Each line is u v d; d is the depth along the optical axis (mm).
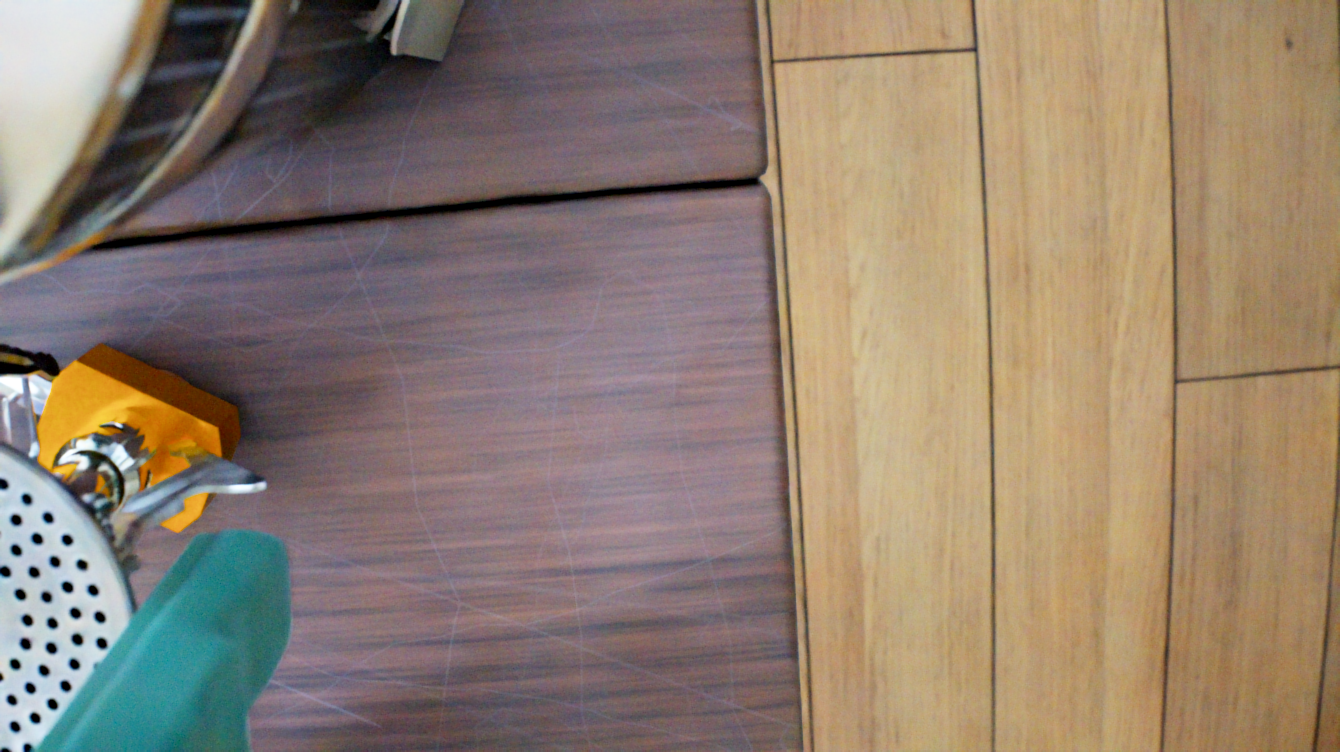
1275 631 1092
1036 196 1004
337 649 267
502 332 253
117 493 216
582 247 250
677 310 253
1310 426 1051
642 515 262
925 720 1100
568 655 268
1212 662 1097
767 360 256
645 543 263
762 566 265
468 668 268
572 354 255
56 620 174
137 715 137
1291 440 1053
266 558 183
